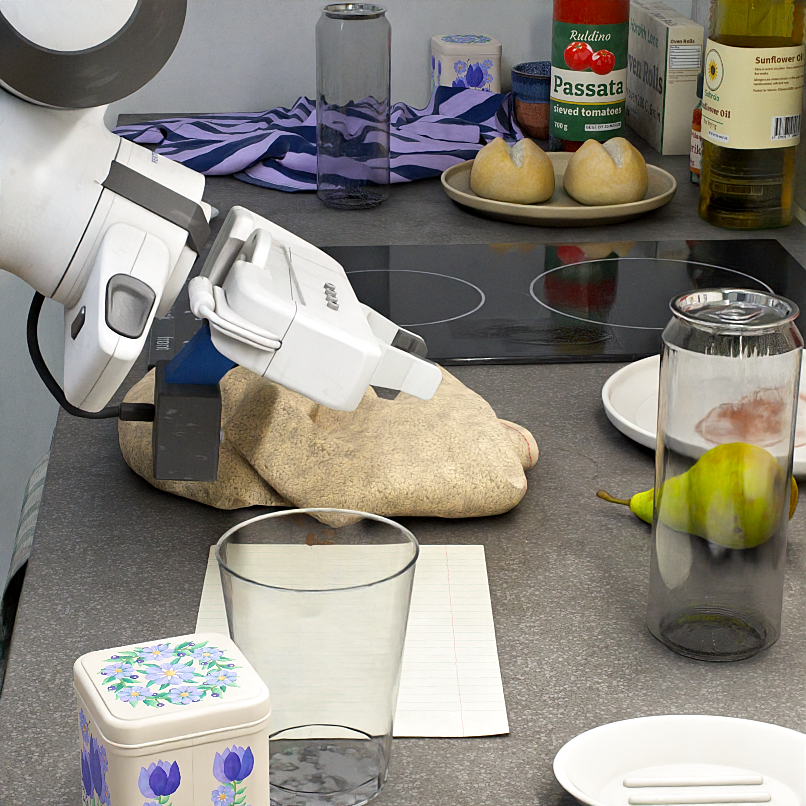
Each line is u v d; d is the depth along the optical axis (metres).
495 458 1.149
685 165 1.952
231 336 0.937
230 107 2.166
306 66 2.158
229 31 2.138
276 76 2.159
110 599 1.041
